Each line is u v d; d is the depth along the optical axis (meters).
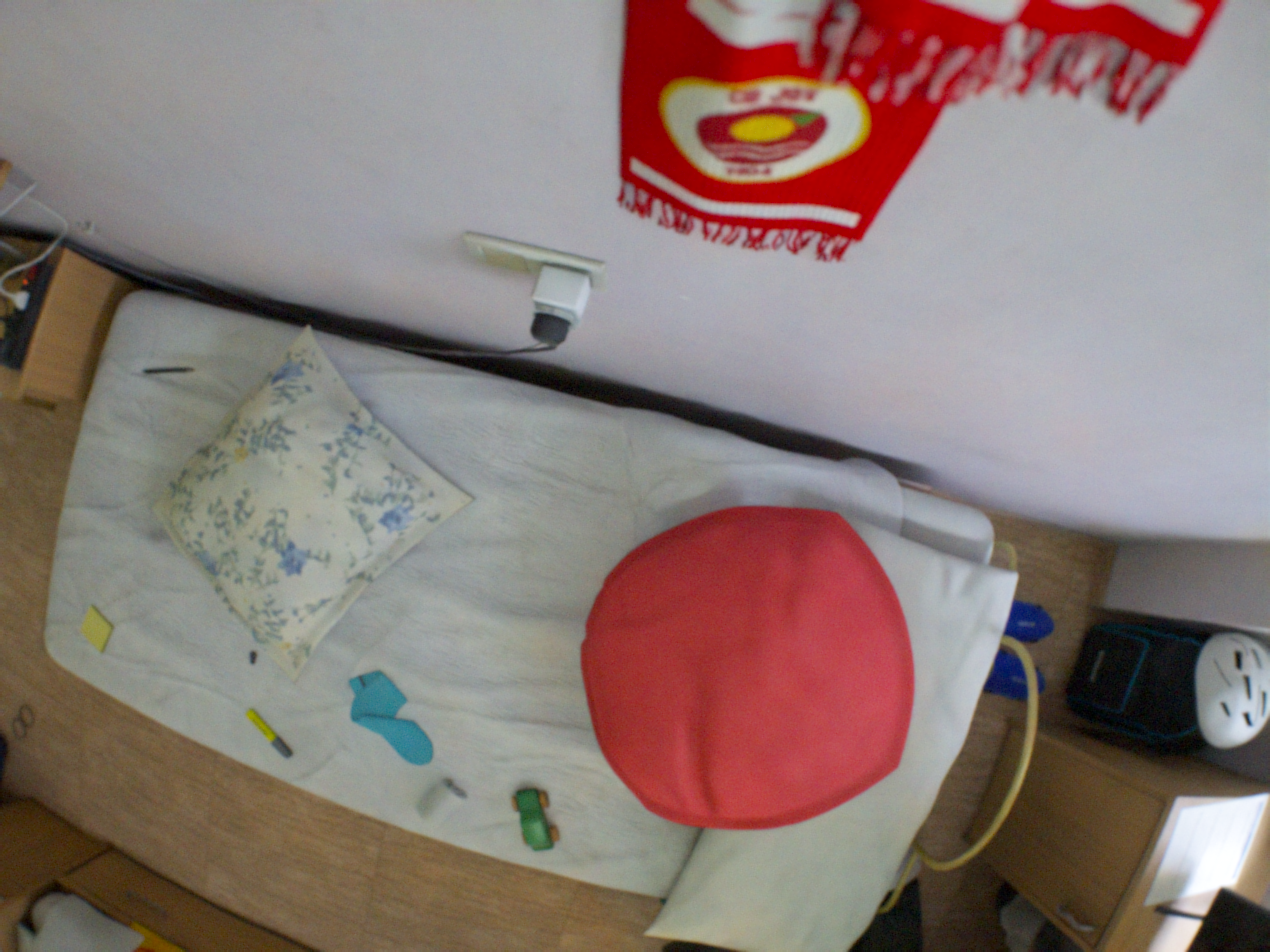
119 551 1.239
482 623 1.220
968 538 1.246
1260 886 0.877
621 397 1.574
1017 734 1.563
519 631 1.213
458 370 1.298
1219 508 0.915
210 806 1.617
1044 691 1.648
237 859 1.602
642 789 1.075
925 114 0.334
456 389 1.271
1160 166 0.289
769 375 1.029
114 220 1.001
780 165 0.414
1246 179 0.257
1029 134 0.319
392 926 1.590
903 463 1.413
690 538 1.139
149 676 1.218
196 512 1.139
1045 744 1.424
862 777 0.982
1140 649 1.361
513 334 1.217
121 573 1.236
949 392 0.841
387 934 1.587
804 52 0.271
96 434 1.261
